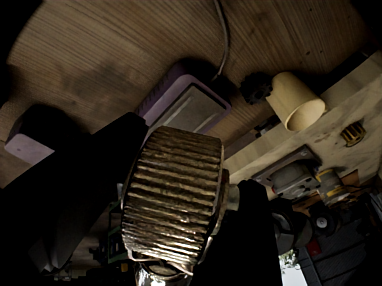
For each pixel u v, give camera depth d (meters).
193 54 0.289
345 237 8.223
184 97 0.279
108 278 3.078
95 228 3.426
